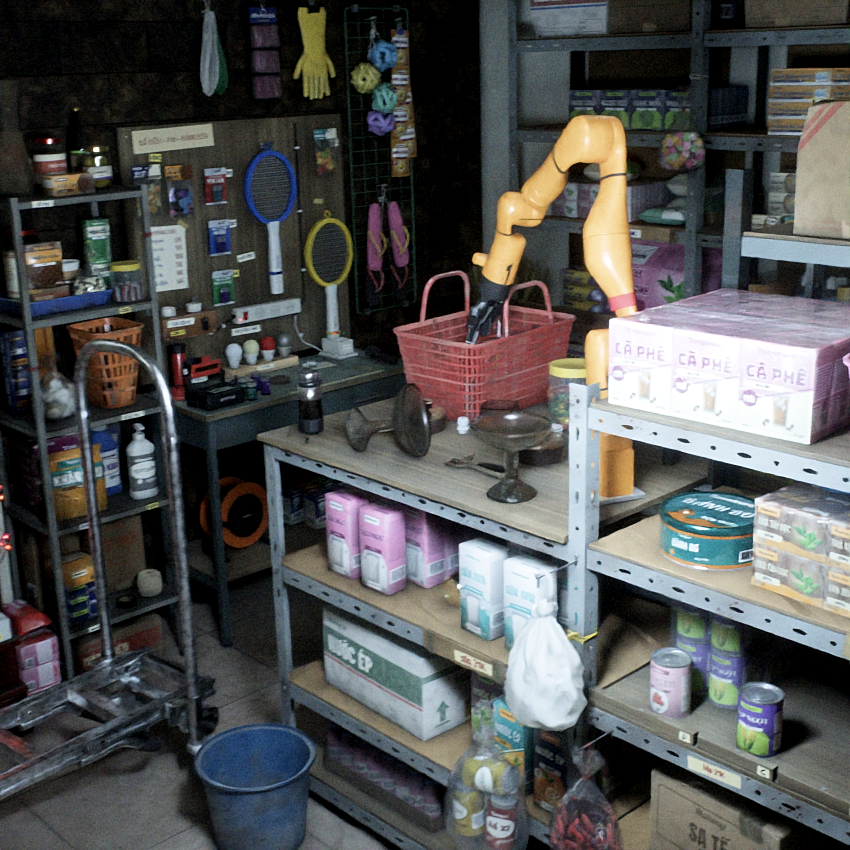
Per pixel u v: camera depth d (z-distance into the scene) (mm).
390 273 4761
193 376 3902
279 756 3121
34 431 3518
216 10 4019
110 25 3776
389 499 2898
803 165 2322
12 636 3494
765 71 3968
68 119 3739
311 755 2989
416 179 4762
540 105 4702
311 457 2818
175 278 4075
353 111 4487
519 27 4696
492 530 2443
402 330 3109
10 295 3572
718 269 4153
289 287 4408
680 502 2238
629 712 2281
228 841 2944
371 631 2905
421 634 2681
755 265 4144
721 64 4094
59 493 3639
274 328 4396
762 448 1941
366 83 4370
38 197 3421
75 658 3771
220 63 4028
